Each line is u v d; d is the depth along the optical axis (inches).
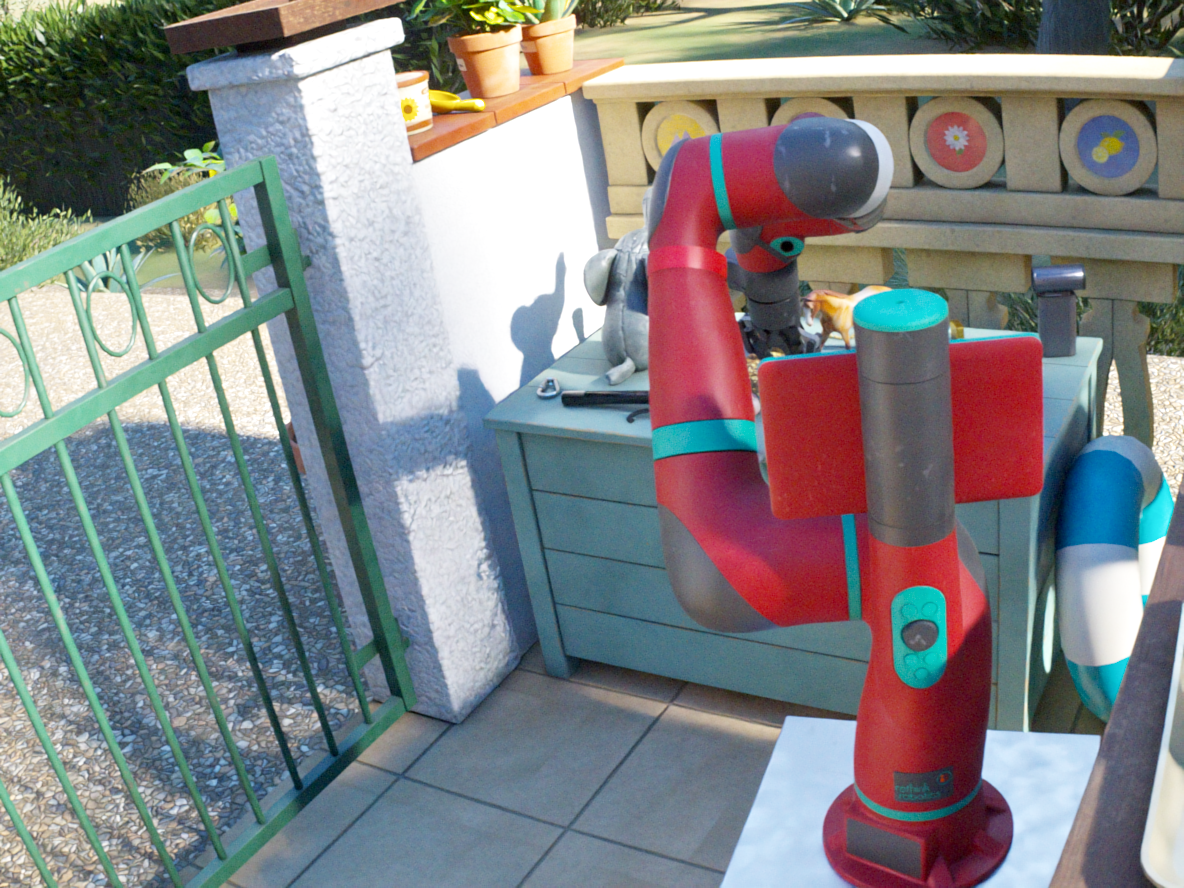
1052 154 76.34
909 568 43.96
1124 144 73.64
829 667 76.89
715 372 49.47
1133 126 72.63
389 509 80.01
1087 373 73.65
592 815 76.25
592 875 71.41
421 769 82.84
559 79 90.80
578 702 87.06
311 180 70.85
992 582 68.05
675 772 78.70
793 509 45.98
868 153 49.23
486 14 85.24
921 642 44.66
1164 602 38.78
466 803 79.03
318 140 69.70
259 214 74.33
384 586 81.03
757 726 81.49
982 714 47.18
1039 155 76.84
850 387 43.55
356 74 71.63
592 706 86.39
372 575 79.93
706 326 49.79
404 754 84.55
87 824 62.02
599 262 82.89
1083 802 31.54
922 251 84.51
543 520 84.02
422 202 78.75
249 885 74.25
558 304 92.85
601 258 82.97
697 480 48.81
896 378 40.98
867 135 49.94
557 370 86.84
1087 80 71.36
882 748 47.39
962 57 79.84
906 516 43.15
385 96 73.98
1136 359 79.66
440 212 80.35
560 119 90.70
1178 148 71.62
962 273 83.65
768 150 49.76
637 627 83.96
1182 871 28.28
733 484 48.76
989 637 47.31
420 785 81.31
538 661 92.31
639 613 83.27
